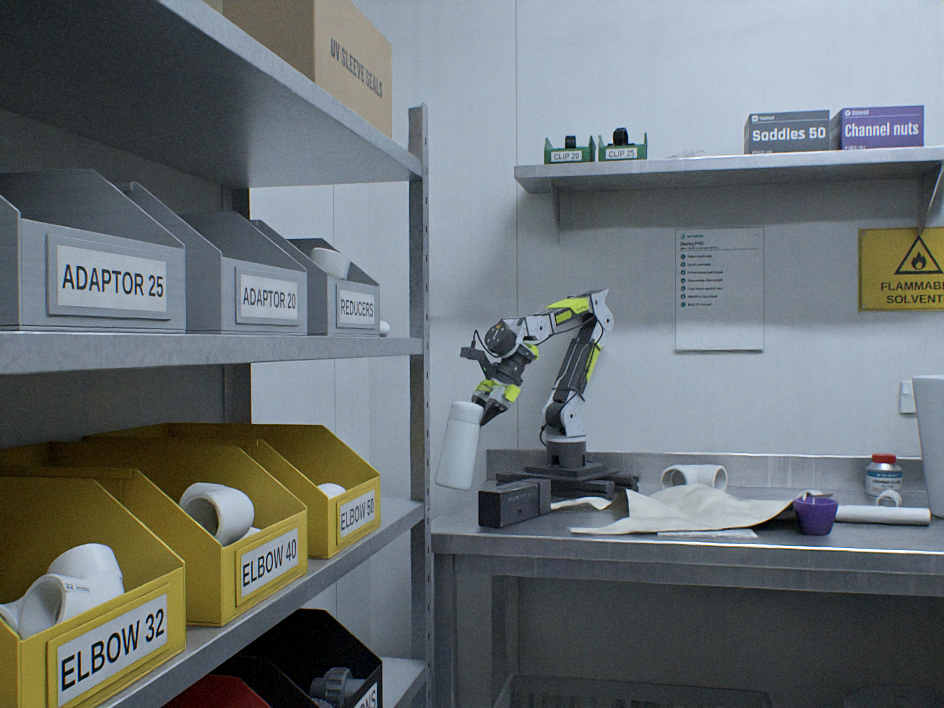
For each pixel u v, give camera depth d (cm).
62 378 118.6
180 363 77.3
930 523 173.5
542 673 231.2
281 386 185.6
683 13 221.6
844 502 196.6
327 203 210.9
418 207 156.4
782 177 208.4
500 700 202.3
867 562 152.3
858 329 214.3
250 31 117.0
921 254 210.5
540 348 230.1
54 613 69.8
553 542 163.3
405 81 236.5
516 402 231.6
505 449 230.3
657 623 225.0
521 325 197.0
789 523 174.1
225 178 152.9
